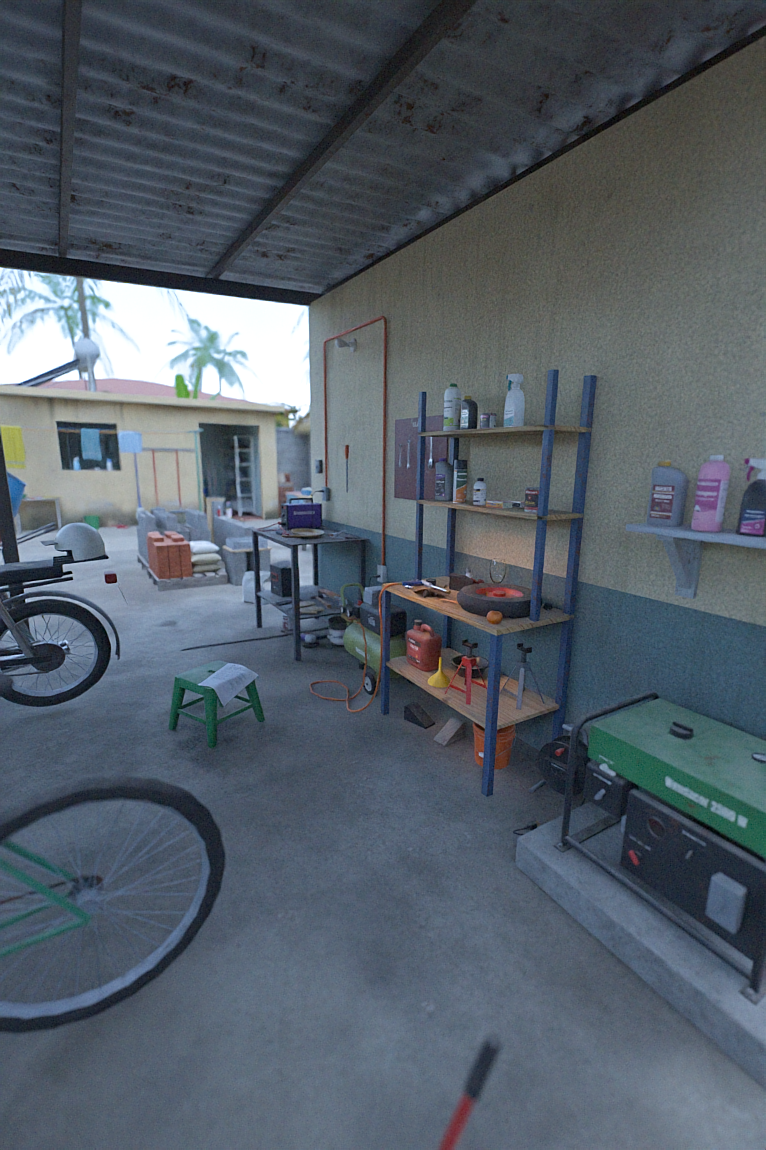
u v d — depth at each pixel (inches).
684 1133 44.79
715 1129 45.10
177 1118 45.20
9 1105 45.89
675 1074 49.11
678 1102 46.96
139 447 343.96
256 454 499.93
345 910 66.31
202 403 418.31
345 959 59.82
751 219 63.97
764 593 67.16
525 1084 48.11
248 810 84.75
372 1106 46.28
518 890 69.87
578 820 76.62
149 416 412.36
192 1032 51.96
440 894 69.01
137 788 50.72
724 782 55.21
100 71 72.34
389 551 143.86
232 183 103.95
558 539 94.29
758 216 63.32
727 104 64.81
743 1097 47.42
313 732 109.21
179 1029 52.21
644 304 76.35
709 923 55.55
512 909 66.89
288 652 153.83
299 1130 44.53
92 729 108.85
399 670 109.92
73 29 61.94
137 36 67.62
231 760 98.62
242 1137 44.01
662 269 73.63
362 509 154.55
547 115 84.18
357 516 157.64
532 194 91.00
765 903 49.81
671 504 70.03
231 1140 43.80
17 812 45.87
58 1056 49.69
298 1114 45.62
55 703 115.63
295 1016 53.62
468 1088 31.60
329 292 157.40
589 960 60.22
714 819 54.83
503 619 87.92
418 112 83.82
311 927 63.82
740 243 65.23
